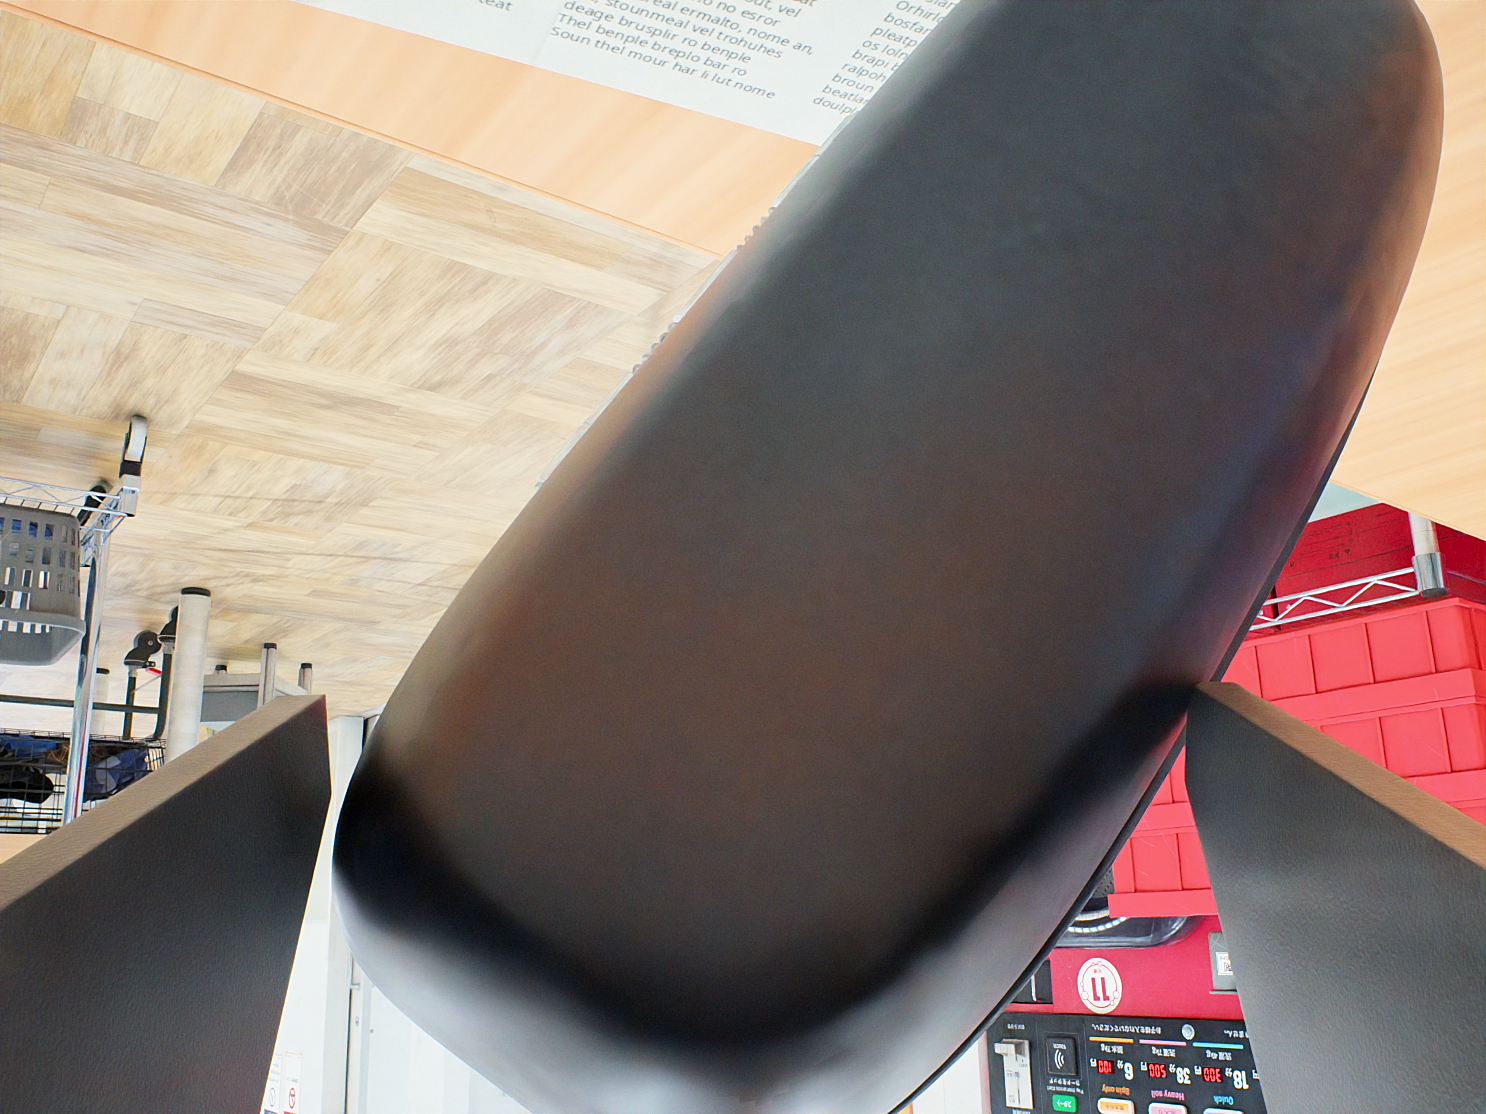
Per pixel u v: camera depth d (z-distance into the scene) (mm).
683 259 1814
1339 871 90
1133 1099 2148
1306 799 95
